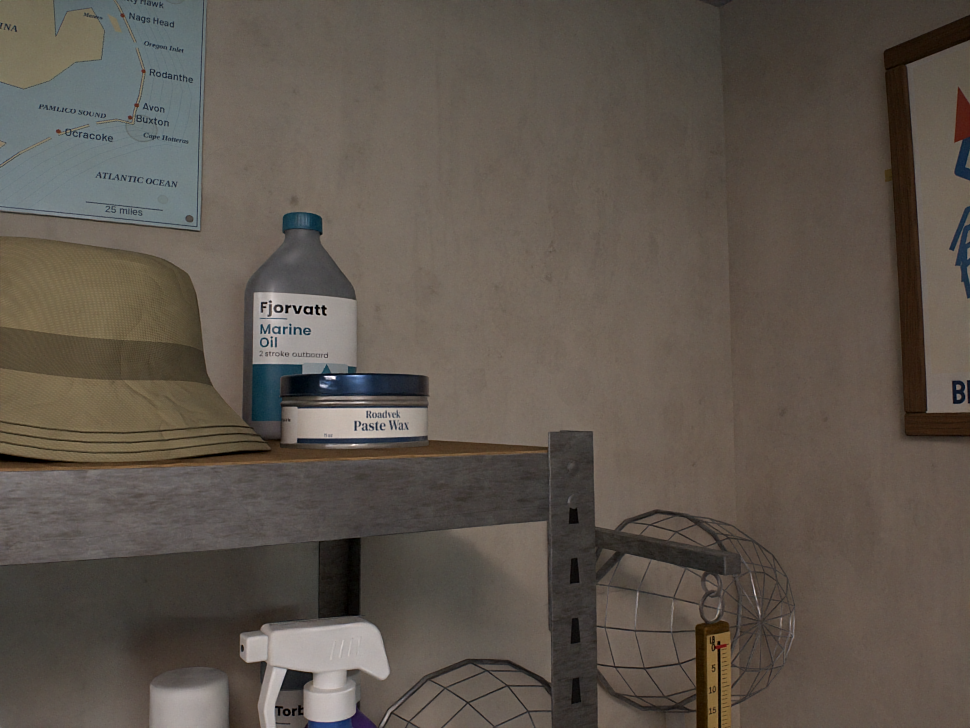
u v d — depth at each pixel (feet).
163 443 1.457
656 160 3.921
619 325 3.728
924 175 3.176
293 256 2.555
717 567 2.629
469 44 3.423
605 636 3.555
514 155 3.498
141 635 2.609
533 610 3.375
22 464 1.289
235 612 2.766
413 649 3.089
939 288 3.109
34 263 1.526
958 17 3.106
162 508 1.302
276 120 2.971
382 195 3.164
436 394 3.219
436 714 3.117
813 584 3.608
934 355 3.118
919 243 3.188
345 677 1.710
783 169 3.843
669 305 3.896
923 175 3.180
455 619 3.189
